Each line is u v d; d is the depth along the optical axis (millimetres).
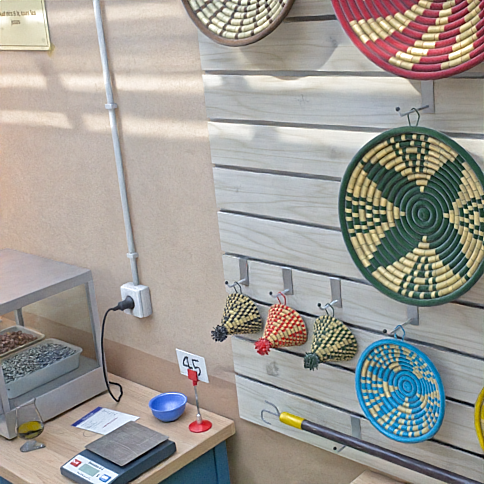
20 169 2475
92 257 2352
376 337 1707
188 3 1692
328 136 1645
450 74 1328
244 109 1776
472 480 1589
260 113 1749
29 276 2198
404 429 1637
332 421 1861
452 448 1657
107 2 2007
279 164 1753
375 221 1563
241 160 1824
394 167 1516
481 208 1396
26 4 2223
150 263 2180
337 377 1813
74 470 1890
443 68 1341
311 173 1701
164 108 1977
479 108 1413
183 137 1961
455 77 1439
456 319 1563
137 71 2005
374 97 1548
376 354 1654
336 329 1720
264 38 1685
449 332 1582
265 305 1907
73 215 2357
